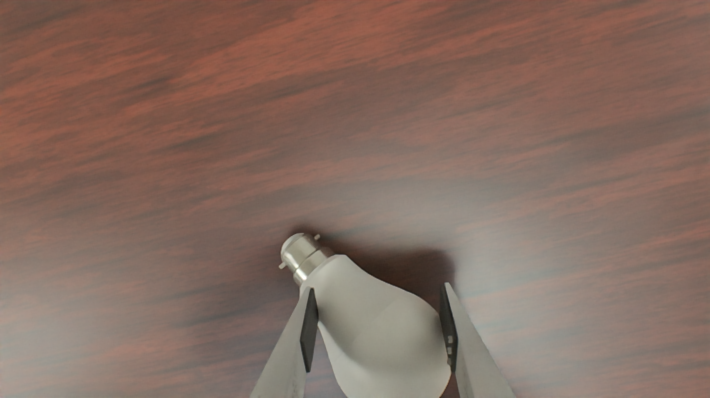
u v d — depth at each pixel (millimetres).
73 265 246
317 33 219
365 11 215
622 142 201
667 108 198
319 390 228
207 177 232
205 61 229
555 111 205
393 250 219
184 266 236
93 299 245
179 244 236
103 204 241
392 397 163
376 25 215
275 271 229
